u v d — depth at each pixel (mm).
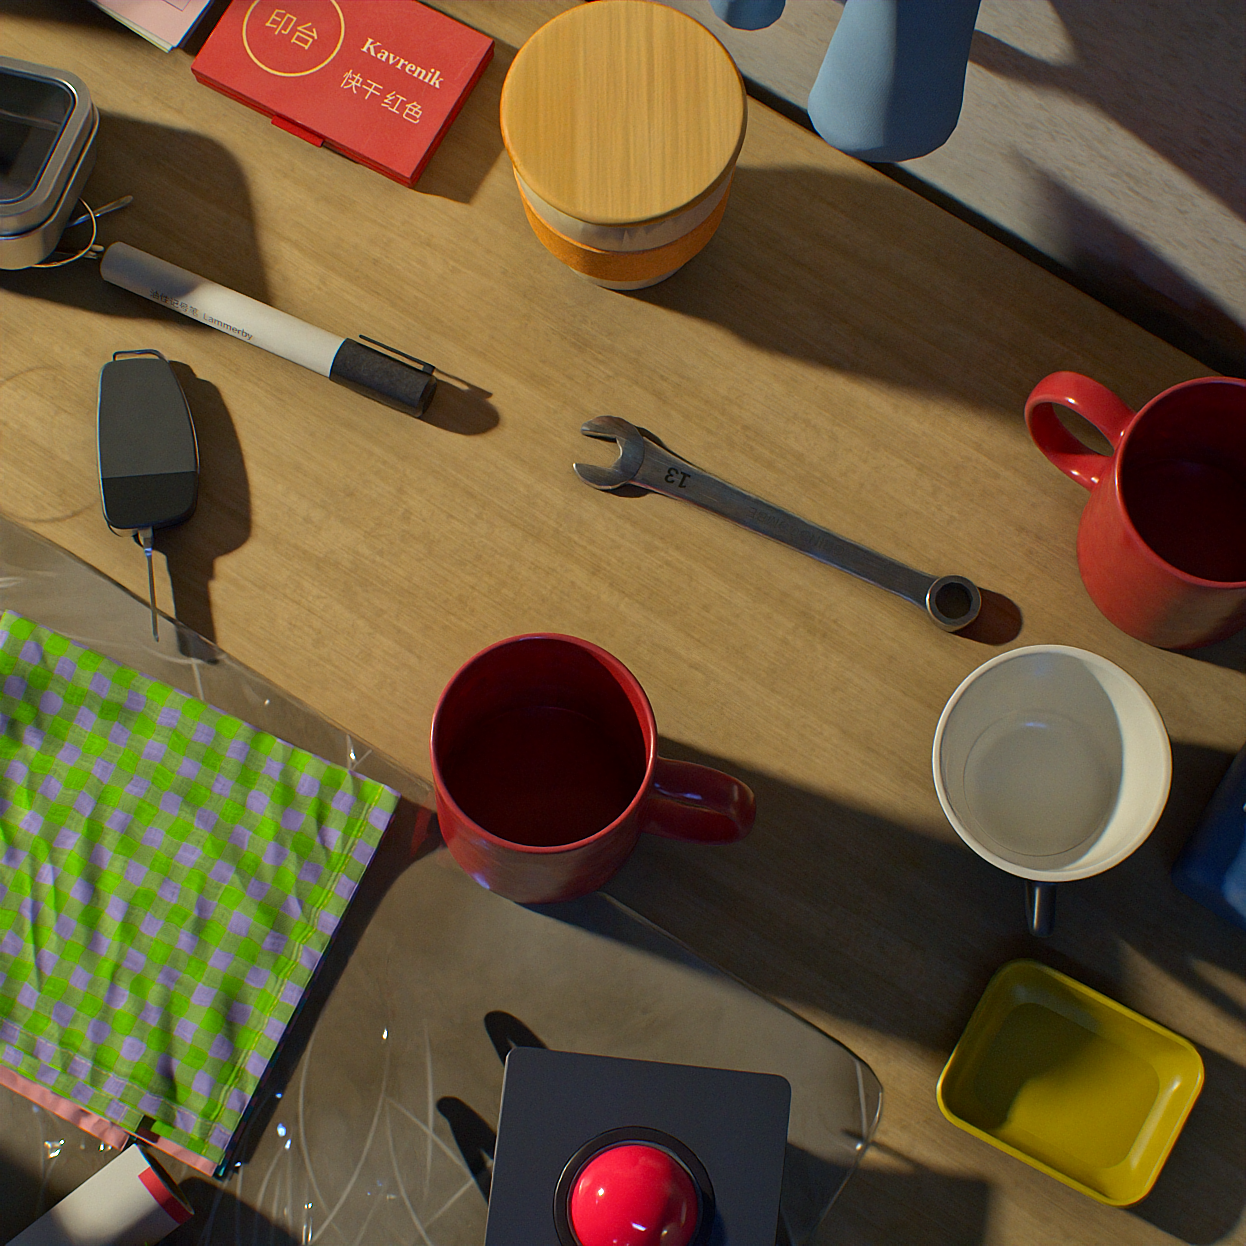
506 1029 1072
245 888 1076
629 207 1031
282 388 1133
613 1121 1022
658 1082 1026
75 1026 1064
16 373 1135
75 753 1088
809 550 1110
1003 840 1081
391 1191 1059
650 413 1129
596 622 1110
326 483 1123
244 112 1161
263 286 1143
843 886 1085
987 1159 1061
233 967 1070
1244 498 1117
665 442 1127
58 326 1139
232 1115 1061
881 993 1076
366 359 1117
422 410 1119
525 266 1144
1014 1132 1058
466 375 1133
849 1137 1062
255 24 1154
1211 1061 1069
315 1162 1062
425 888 1086
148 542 1102
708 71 1043
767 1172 1019
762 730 1099
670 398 1131
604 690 1048
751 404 1130
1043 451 1105
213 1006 1067
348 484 1123
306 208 1150
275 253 1146
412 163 1139
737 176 1153
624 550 1116
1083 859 1056
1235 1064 1068
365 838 1082
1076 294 1140
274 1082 1069
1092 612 1110
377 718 1101
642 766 1057
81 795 1085
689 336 1137
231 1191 1059
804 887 1085
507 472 1124
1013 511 1119
